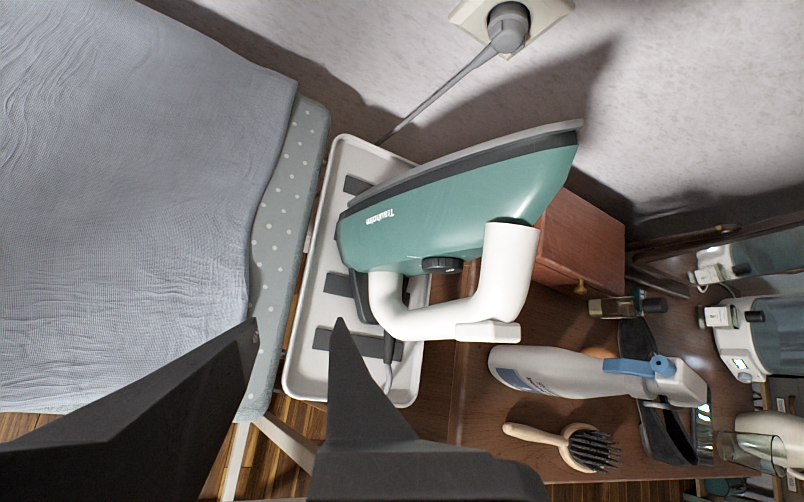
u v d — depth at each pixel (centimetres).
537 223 52.6
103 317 31.3
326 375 41.2
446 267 33.9
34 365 28.6
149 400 7.9
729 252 61.6
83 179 32.2
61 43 32.9
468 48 42.6
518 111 51.3
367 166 48.6
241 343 11.1
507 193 27.6
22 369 28.3
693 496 220.4
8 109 30.5
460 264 34.6
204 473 9.6
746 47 37.9
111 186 33.2
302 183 42.3
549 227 52.3
